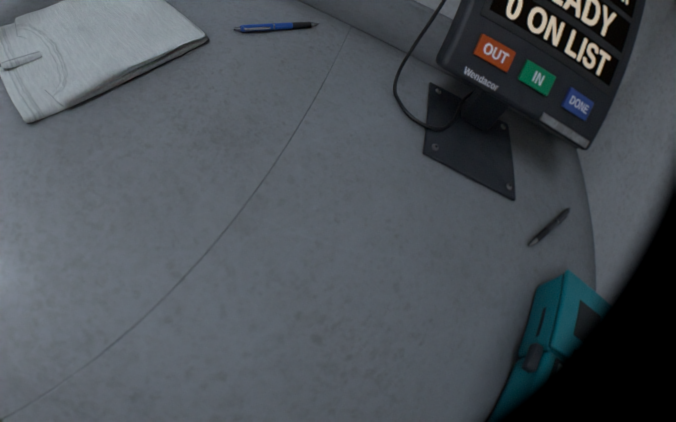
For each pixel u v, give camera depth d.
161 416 0.067
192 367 0.101
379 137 0.266
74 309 0.129
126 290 0.147
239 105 0.304
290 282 0.153
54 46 0.337
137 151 0.250
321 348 0.104
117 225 0.190
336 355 0.096
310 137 0.270
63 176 0.219
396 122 0.281
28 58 0.319
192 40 0.366
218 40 0.392
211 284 0.155
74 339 0.110
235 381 0.090
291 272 0.160
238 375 0.094
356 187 0.219
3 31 0.355
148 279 0.156
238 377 0.093
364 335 0.104
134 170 0.233
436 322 0.092
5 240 0.162
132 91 0.309
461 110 0.278
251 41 0.395
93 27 0.373
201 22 0.422
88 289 0.144
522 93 0.166
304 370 0.091
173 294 0.147
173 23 0.395
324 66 0.361
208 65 0.352
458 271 0.124
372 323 0.111
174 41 0.361
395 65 0.366
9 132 0.245
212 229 0.193
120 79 0.313
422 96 0.314
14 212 0.183
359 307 0.125
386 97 0.315
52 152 0.237
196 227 0.194
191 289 0.151
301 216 0.200
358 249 0.168
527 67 0.163
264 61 0.364
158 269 0.163
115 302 0.138
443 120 0.272
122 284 0.151
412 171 0.225
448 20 0.332
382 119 0.286
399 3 0.378
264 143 0.264
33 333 0.107
